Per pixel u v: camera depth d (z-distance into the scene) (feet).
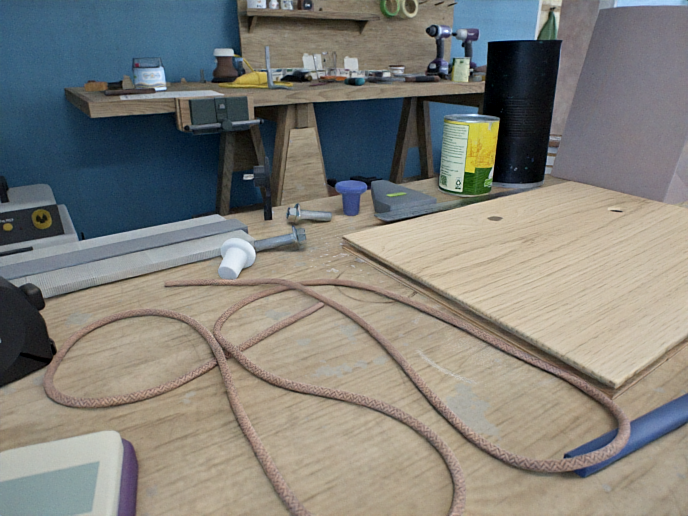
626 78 2.078
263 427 0.837
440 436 0.818
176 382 0.926
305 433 0.824
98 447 0.675
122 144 6.828
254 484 0.725
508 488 0.718
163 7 6.522
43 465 0.643
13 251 4.865
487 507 0.688
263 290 1.278
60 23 5.936
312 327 1.141
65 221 5.563
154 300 1.261
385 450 0.789
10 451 0.665
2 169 6.116
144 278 1.382
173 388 0.923
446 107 10.050
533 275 1.291
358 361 1.016
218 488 0.718
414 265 1.351
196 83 6.545
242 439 0.810
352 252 1.539
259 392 0.923
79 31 6.078
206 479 0.733
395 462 0.766
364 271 1.429
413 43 8.730
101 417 0.856
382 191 2.024
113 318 1.153
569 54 13.498
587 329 1.040
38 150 6.272
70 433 0.818
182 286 1.336
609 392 0.896
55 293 1.261
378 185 2.120
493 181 2.312
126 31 6.374
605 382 0.893
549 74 2.096
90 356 1.028
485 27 9.904
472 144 2.055
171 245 1.521
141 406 0.884
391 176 9.323
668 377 0.961
